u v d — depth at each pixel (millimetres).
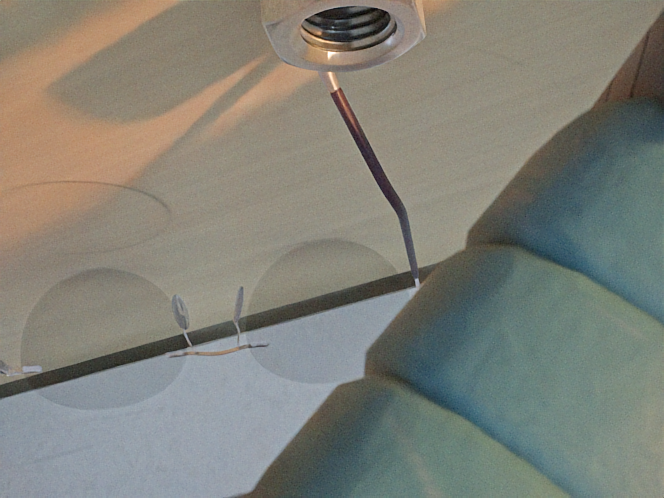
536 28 264
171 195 334
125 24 247
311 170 327
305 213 357
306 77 276
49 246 363
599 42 273
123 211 342
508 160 333
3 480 503
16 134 290
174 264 389
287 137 305
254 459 437
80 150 301
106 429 479
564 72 285
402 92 287
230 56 263
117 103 279
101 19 244
